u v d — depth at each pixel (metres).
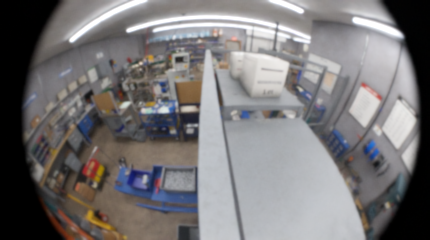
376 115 0.649
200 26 5.927
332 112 1.565
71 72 1.441
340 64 1.222
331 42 1.262
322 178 0.292
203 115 0.171
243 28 6.208
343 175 0.938
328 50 1.402
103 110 1.977
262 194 0.282
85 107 2.241
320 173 0.310
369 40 0.474
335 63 1.315
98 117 2.963
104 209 1.060
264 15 2.391
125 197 1.440
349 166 1.016
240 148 0.419
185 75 3.148
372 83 0.663
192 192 1.197
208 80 0.283
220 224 0.066
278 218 0.218
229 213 0.073
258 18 2.930
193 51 6.870
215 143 0.131
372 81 0.656
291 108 0.563
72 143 1.401
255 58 0.474
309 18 1.458
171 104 2.456
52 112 0.862
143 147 2.470
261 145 0.431
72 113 1.563
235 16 3.100
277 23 2.890
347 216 0.142
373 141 0.630
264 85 0.546
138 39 5.252
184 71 3.070
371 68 0.619
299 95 2.562
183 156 2.405
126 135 2.465
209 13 2.779
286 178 0.316
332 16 0.839
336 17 0.787
